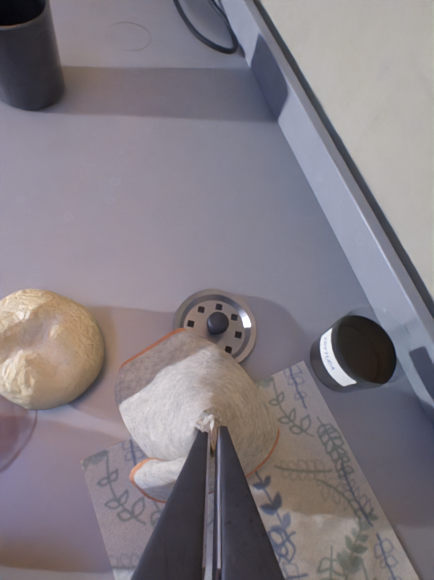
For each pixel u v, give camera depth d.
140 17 0.502
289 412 0.315
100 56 0.459
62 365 0.266
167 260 0.358
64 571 0.250
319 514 0.286
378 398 0.333
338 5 0.352
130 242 0.360
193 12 0.524
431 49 0.275
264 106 0.466
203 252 0.367
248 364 0.328
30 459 0.274
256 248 0.378
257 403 0.273
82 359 0.271
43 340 0.269
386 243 0.342
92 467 0.277
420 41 0.282
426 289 0.332
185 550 0.126
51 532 0.258
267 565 0.124
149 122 0.427
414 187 0.319
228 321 0.314
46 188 0.371
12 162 0.377
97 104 0.426
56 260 0.341
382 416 0.326
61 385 0.263
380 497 0.299
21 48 0.343
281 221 0.397
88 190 0.377
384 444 0.317
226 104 0.457
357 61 0.346
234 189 0.405
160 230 0.370
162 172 0.400
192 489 0.153
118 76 0.450
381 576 0.275
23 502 0.263
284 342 0.341
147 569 0.118
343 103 0.377
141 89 0.446
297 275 0.372
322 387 0.329
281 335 0.344
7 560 0.248
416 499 0.302
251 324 0.334
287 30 0.437
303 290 0.366
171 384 0.255
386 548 0.283
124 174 0.392
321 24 0.380
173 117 0.435
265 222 0.393
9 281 0.326
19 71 0.362
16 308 0.276
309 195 0.417
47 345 0.266
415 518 0.296
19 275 0.330
